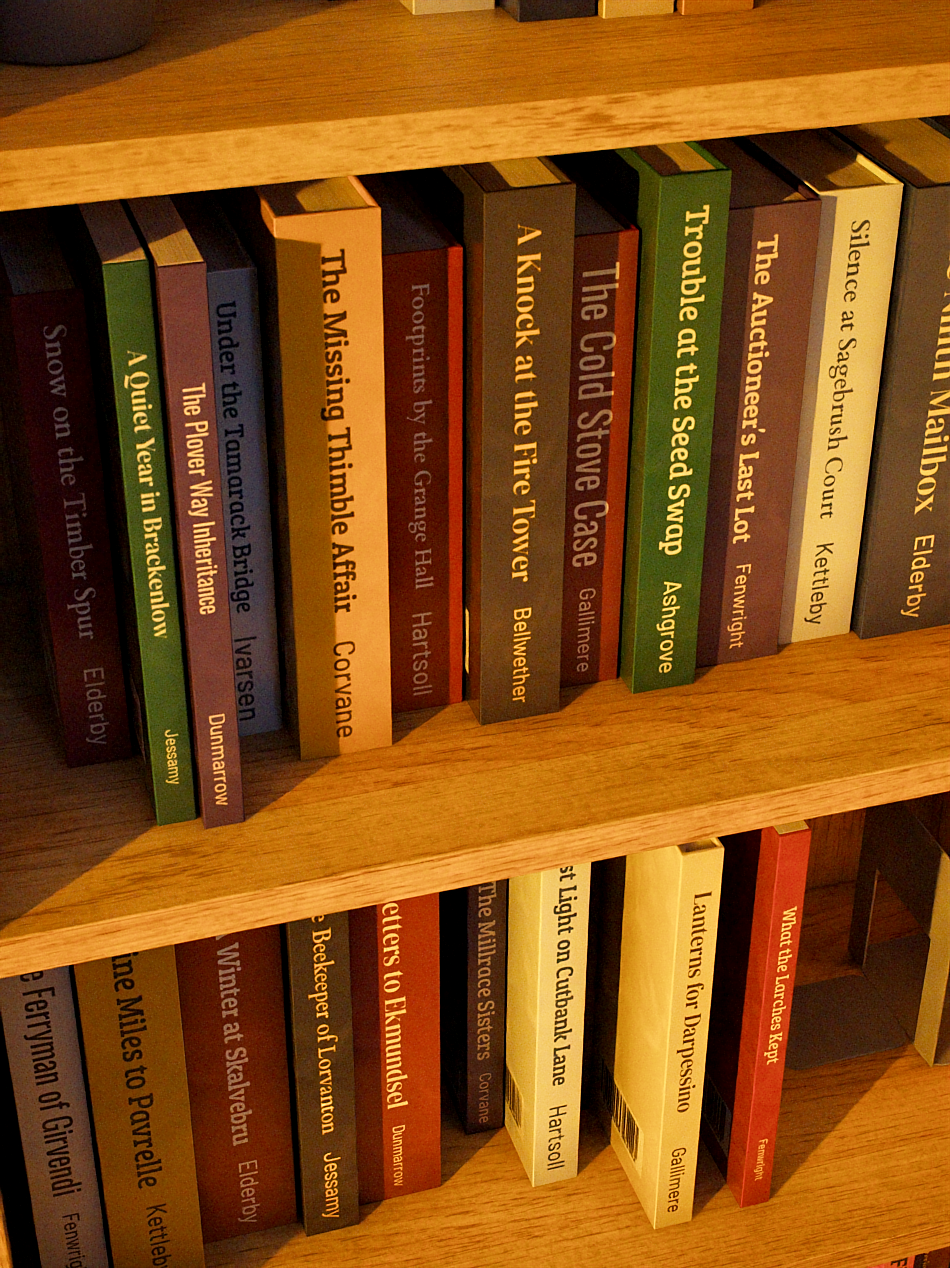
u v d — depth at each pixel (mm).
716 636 887
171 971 871
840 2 733
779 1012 945
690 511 835
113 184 607
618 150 789
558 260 754
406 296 764
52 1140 909
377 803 810
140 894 761
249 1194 982
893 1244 999
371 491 777
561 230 748
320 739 830
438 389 788
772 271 801
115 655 807
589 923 998
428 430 796
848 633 918
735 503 853
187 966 897
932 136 864
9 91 641
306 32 697
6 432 874
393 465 800
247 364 762
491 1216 1006
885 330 840
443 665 857
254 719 845
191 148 609
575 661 874
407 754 838
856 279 823
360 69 662
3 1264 814
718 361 815
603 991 1017
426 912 924
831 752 841
